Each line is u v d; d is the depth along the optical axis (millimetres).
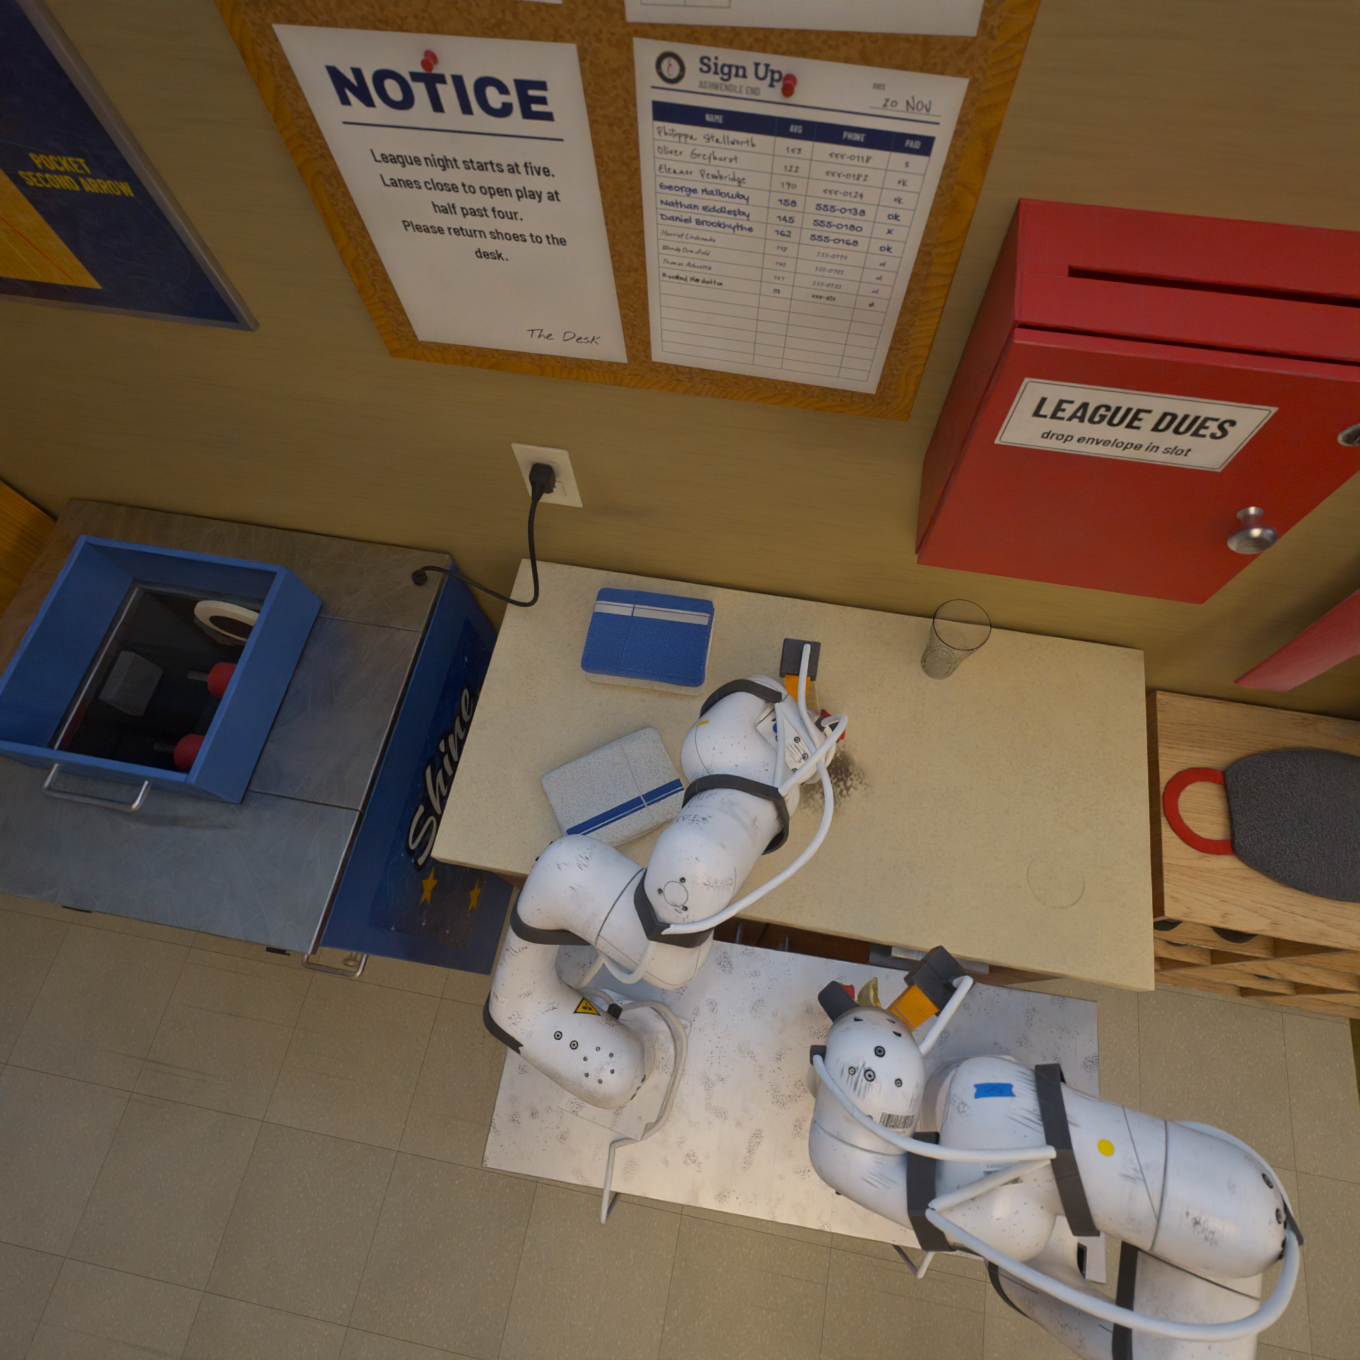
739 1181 972
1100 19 479
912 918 985
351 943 1113
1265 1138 1661
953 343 714
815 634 1138
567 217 647
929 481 794
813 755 711
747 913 993
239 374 940
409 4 524
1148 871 1000
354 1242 1630
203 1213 1656
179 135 664
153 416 1053
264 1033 1787
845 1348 1544
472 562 1269
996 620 1140
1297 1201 1617
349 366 891
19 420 1124
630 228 647
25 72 623
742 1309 1571
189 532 1258
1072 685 1098
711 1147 987
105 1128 1722
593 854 702
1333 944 1074
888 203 588
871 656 1122
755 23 497
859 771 1059
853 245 624
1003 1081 558
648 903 644
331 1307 1589
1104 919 979
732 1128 994
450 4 520
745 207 611
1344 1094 1688
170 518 1269
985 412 603
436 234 685
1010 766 1056
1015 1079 558
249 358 910
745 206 610
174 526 1263
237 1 542
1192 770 1167
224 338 886
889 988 1052
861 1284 1582
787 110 541
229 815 1080
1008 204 591
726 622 1149
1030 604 1085
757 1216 958
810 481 929
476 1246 1622
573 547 1168
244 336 877
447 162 622
